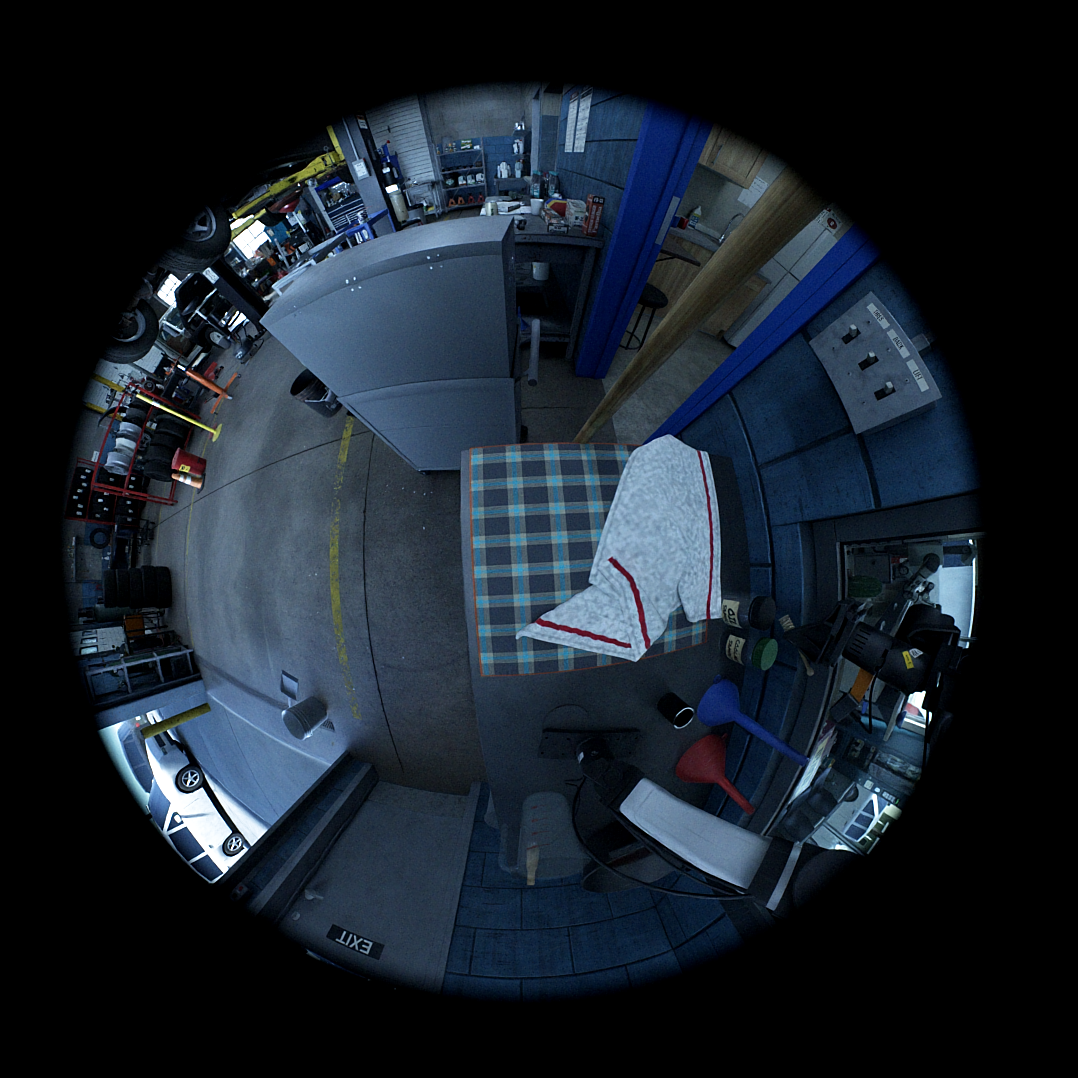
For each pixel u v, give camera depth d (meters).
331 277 0.170
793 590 0.231
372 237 0.765
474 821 0.739
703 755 0.268
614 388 0.189
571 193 0.452
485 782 1.061
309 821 0.412
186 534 1.202
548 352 1.354
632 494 0.322
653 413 1.311
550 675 0.318
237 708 1.021
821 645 0.140
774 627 0.263
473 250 0.183
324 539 1.214
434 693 1.133
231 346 1.604
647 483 0.323
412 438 0.825
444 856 0.528
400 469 1.258
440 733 1.104
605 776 0.200
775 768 0.175
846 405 0.089
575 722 0.309
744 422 0.302
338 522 1.225
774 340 0.164
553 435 1.282
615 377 1.337
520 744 0.305
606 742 0.283
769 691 0.241
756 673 0.284
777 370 0.190
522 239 0.494
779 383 0.197
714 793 0.266
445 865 0.472
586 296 0.860
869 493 0.095
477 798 0.910
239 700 1.037
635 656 0.298
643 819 0.123
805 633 0.171
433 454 0.984
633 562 0.308
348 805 0.659
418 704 1.123
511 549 0.335
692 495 0.341
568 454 0.350
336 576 1.192
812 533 0.221
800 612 0.212
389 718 1.106
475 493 0.342
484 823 0.728
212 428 1.319
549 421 1.292
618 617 0.310
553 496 0.343
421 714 1.116
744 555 0.337
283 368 1.398
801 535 0.221
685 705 0.265
